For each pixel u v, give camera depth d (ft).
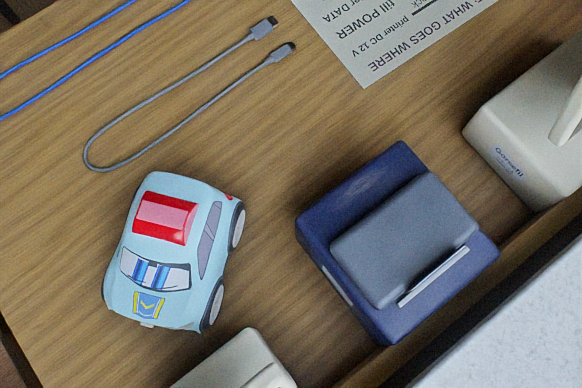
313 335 1.571
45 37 1.880
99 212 1.683
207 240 1.405
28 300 1.596
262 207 1.692
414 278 1.293
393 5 1.930
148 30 1.892
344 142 1.763
